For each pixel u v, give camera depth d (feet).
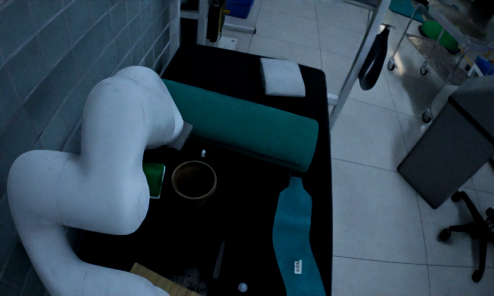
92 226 0.890
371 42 4.153
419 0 3.465
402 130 6.535
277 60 3.953
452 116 4.220
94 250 2.222
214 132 2.931
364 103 6.910
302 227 2.585
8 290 1.771
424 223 5.001
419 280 4.271
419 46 6.984
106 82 0.896
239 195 2.773
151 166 2.716
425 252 4.617
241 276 2.301
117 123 0.863
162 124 1.164
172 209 2.583
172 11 4.248
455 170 4.508
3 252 1.731
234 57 4.111
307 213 2.723
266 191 2.839
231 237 2.506
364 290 4.111
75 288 1.174
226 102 3.048
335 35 8.921
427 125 6.846
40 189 0.839
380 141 6.173
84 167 0.859
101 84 0.896
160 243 2.375
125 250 2.277
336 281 4.170
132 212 0.904
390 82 7.747
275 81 3.632
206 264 2.326
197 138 2.998
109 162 0.858
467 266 4.488
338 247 4.531
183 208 2.607
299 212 2.722
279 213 2.678
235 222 2.600
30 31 1.666
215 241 2.464
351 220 4.869
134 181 0.919
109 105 0.863
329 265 2.453
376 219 4.940
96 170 0.852
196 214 2.592
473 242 4.836
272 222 2.646
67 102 2.430
